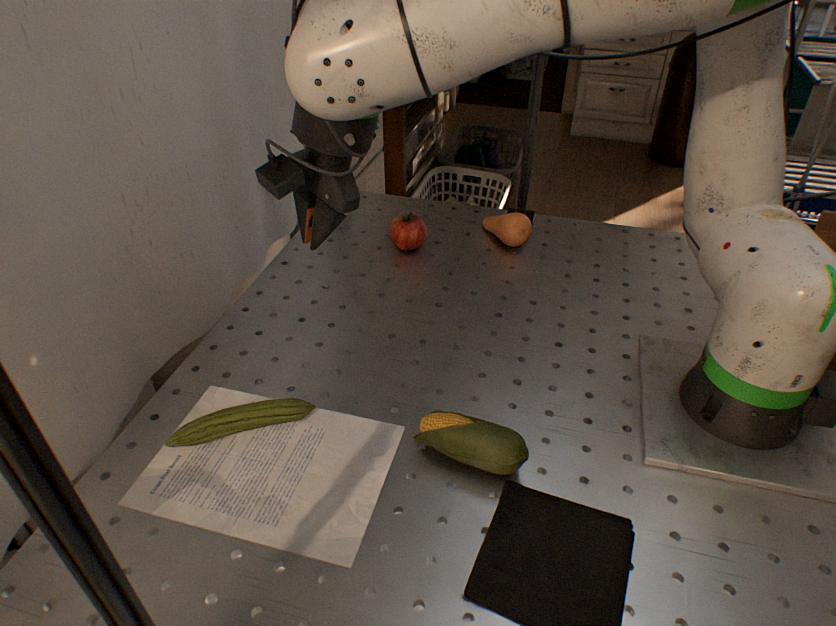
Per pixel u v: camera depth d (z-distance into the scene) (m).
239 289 1.408
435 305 1.021
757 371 0.699
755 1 0.472
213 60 0.861
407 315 0.992
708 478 0.732
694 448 0.754
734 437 0.753
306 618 0.593
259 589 0.616
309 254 1.144
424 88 0.520
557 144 3.957
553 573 0.628
